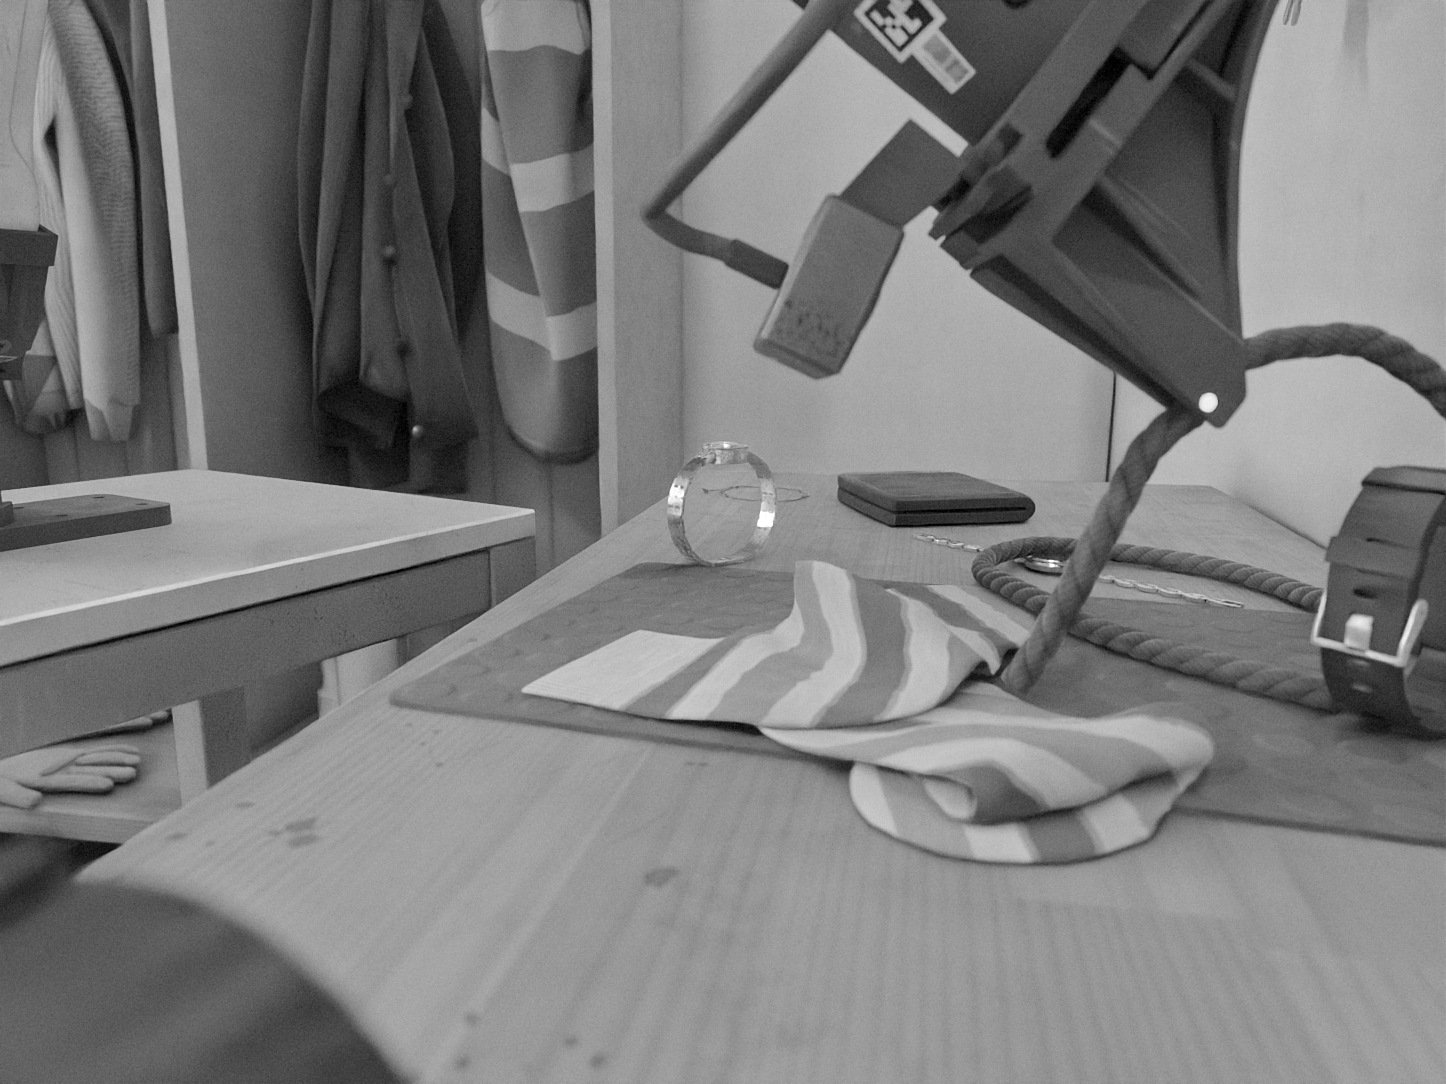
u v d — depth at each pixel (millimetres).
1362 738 300
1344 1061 171
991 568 456
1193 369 292
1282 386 699
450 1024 179
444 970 194
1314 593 436
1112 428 1404
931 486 665
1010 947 202
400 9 1232
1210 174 284
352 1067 71
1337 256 613
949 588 461
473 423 1357
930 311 1343
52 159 1335
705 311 1395
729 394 1410
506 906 215
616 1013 182
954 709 315
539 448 1335
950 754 251
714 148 266
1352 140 598
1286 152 711
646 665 354
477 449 1467
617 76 1064
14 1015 64
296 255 1361
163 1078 64
